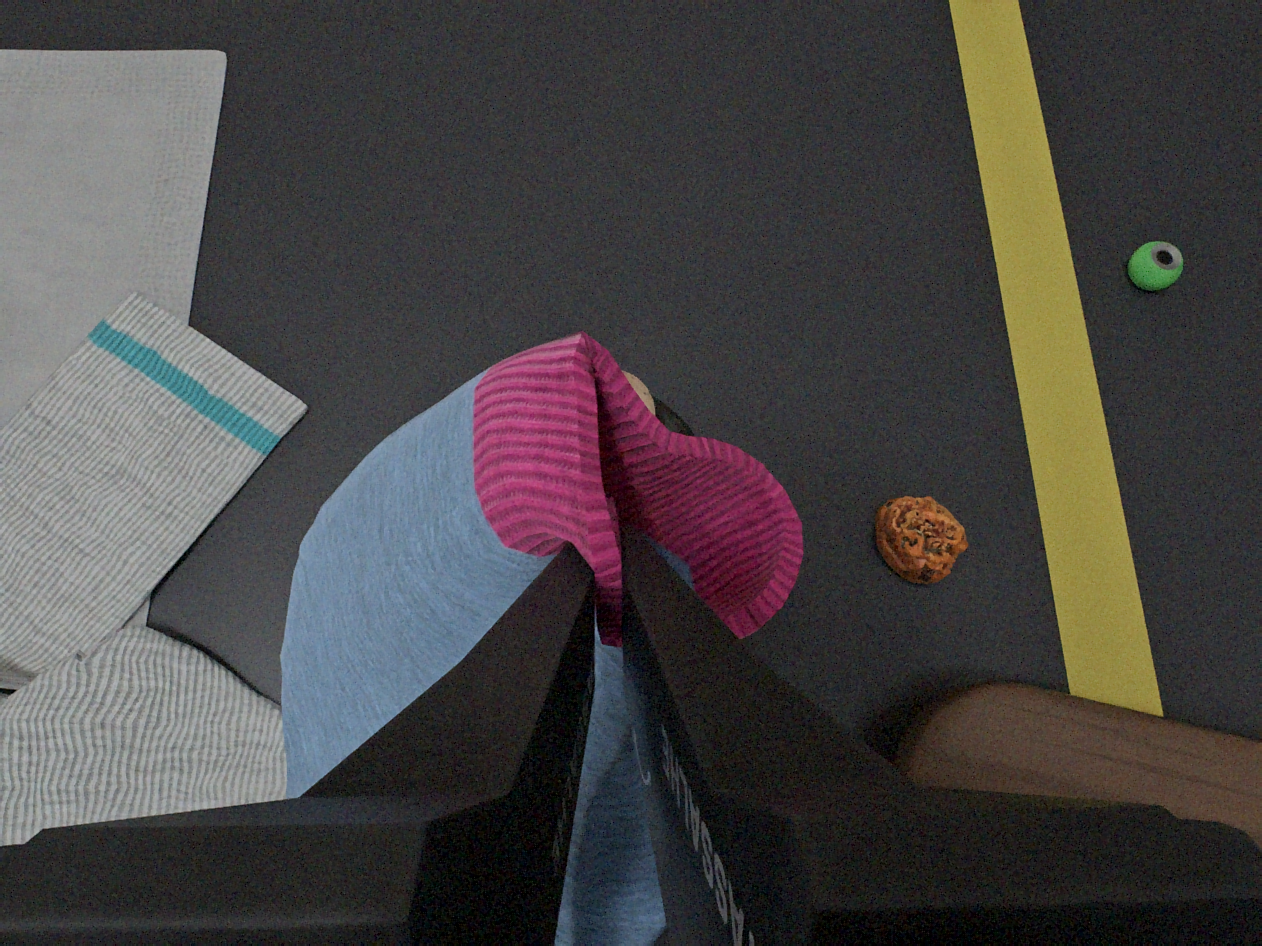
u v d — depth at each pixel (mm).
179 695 214
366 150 272
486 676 87
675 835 89
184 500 234
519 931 79
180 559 233
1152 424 251
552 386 119
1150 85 287
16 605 224
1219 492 246
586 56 285
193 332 248
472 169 271
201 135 271
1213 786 187
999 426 250
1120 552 240
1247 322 262
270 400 243
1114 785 187
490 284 259
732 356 254
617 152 274
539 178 270
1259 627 235
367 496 163
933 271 264
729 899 68
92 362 244
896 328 258
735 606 140
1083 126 282
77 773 202
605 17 289
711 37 288
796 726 79
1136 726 191
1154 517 243
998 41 290
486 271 260
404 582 149
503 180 270
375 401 247
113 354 245
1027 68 287
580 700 106
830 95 282
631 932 195
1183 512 244
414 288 258
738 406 250
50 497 232
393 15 288
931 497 243
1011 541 240
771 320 258
